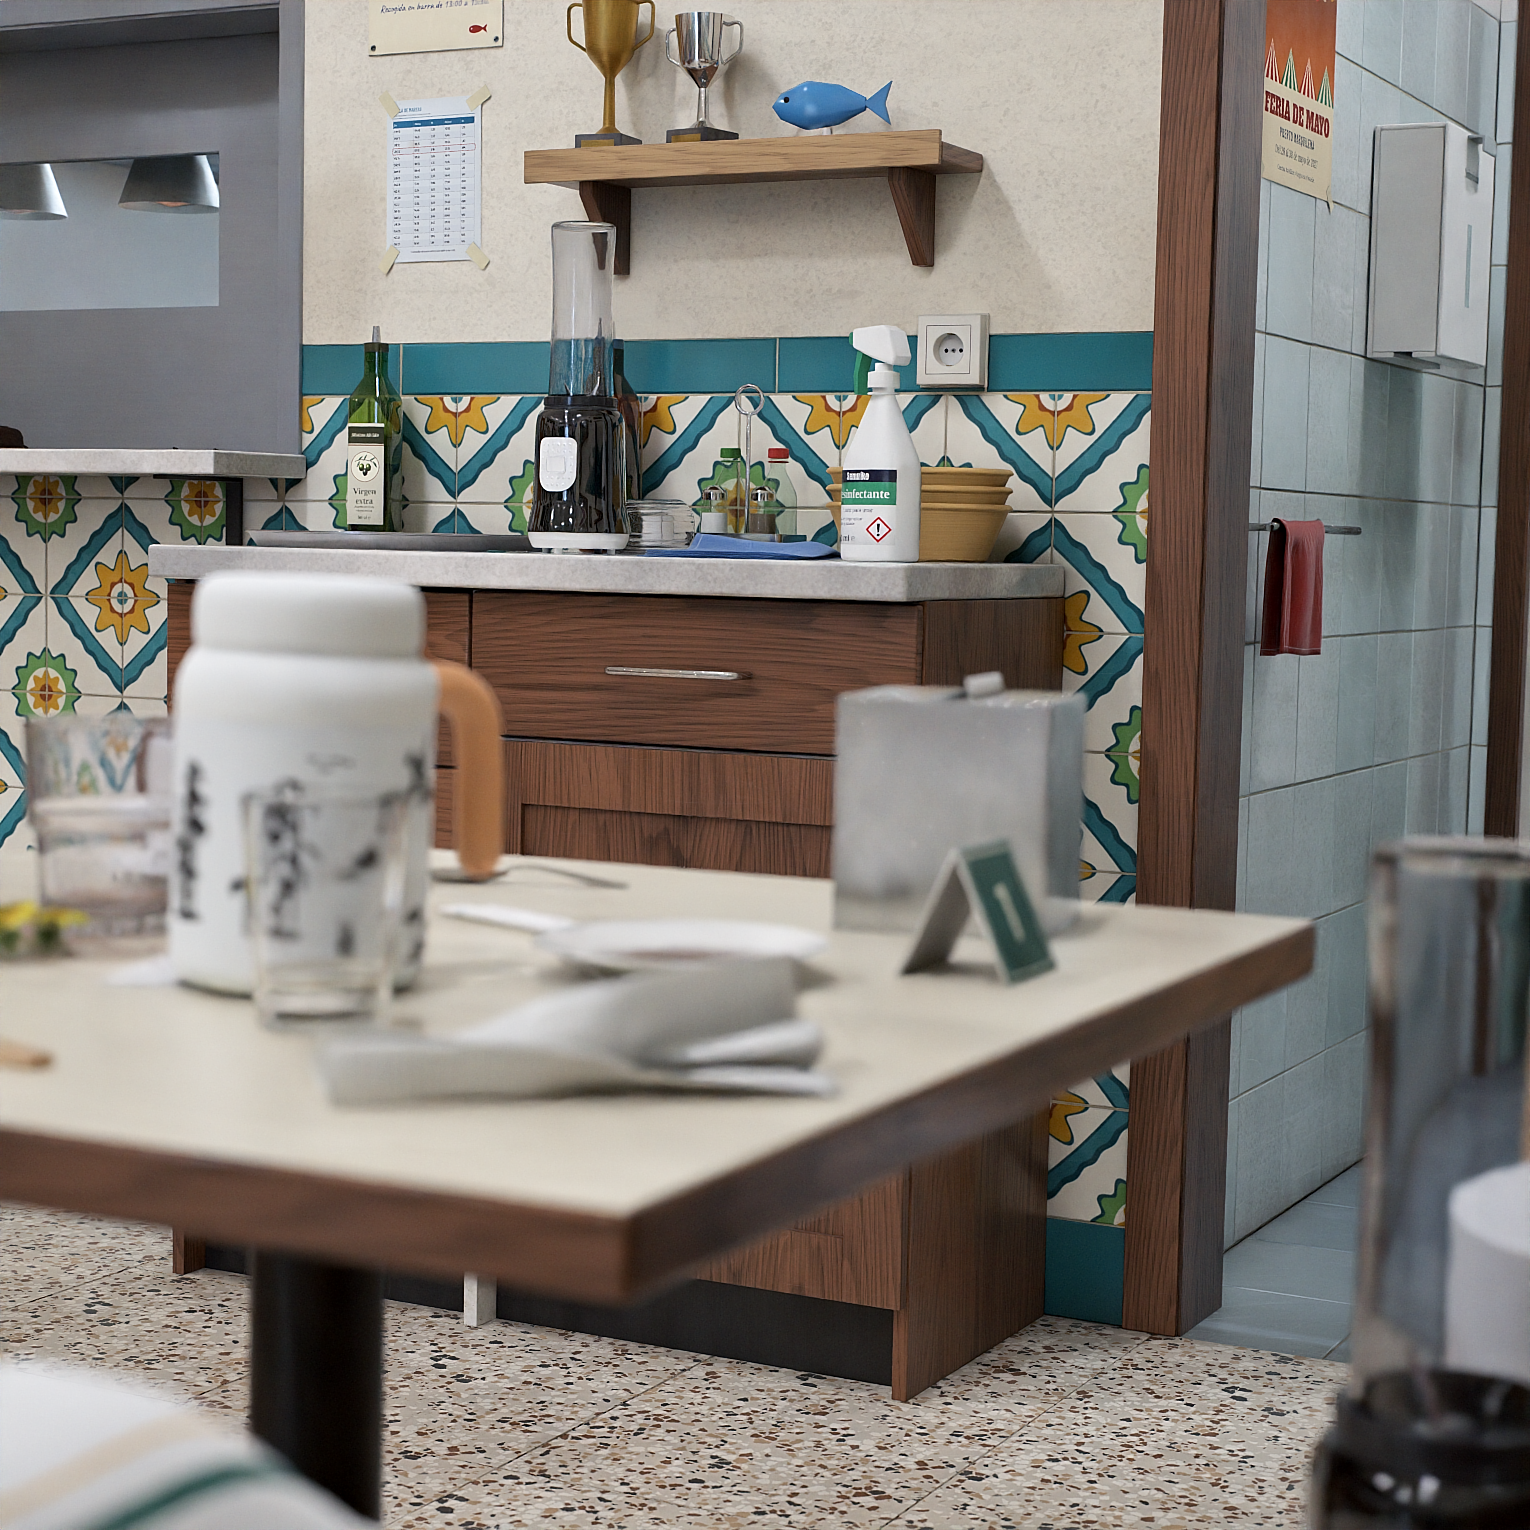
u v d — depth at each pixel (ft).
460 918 4.360
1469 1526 3.056
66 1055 3.168
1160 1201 10.772
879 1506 8.826
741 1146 2.768
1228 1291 11.468
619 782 10.213
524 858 5.183
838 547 11.265
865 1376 10.122
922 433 11.058
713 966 3.114
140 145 13.414
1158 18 10.508
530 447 11.898
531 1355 10.370
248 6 12.418
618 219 11.509
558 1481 9.000
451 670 3.791
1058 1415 9.790
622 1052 3.142
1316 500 12.696
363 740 3.536
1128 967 3.998
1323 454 12.747
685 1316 10.454
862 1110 2.967
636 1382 10.066
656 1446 9.365
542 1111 2.916
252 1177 2.684
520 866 4.795
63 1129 2.792
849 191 11.138
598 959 3.656
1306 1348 10.676
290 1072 3.097
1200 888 10.703
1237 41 10.528
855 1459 9.274
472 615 10.464
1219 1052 11.023
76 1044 3.237
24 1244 11.812
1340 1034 13.546
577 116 11.690
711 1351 10.412
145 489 12.866
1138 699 10.714
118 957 3.894
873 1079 3.127
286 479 12.496
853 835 4.293
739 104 11.339
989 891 3.859
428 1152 2.712
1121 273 10.638
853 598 9.609
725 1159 2.709
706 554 10.238
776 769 9.912
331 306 12.325
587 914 4.436
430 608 10.545
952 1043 3.362
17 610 13.265
